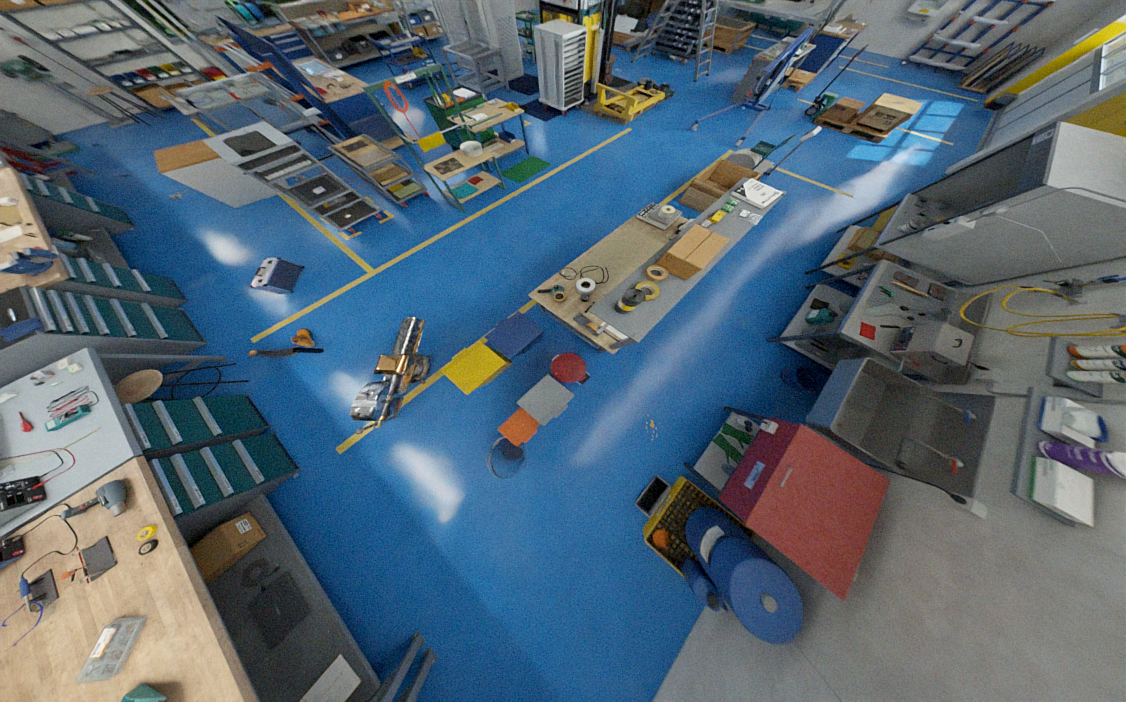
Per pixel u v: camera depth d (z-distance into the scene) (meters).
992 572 1.153
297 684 1.577
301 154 2.834
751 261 3.423
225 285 3.151
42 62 4.163
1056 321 1.696
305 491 2.170
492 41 5.066
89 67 4.248
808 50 4.902
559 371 2.274
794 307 3.089
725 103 5.507
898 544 1.424
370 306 3.032
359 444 2.343
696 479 2.242
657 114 5.252
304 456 2.293
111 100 4.784
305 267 3.295
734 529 1.789
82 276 2.412
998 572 1.143
